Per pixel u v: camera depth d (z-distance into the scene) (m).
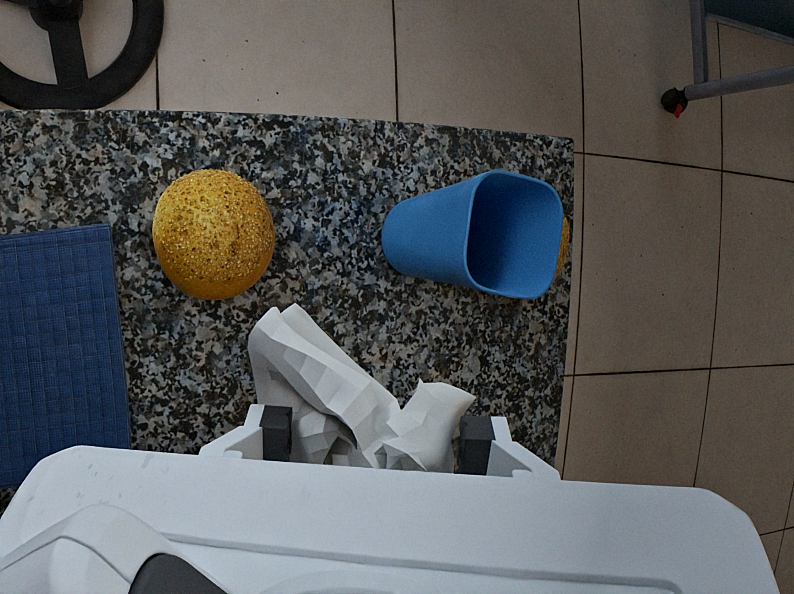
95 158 0.409
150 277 0.423
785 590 1.680
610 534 0.145
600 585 0.136
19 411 0.421
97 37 1.296
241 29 1.310
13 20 1.280
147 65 1.295
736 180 1.440
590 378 1.490
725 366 1.522
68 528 0.093
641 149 1.408
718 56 1.383
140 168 0.412
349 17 1.319
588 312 1.462
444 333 0.442
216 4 1.299
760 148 1.432
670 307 1.479
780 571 1.663
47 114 0.403
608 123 1.392
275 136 0.414
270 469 0.197
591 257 1.441
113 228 0.417
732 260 1.475
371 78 1.342
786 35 1.281
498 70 1.356
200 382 0.436
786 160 1.444
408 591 0.132
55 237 0.407
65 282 0.409
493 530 0.157
